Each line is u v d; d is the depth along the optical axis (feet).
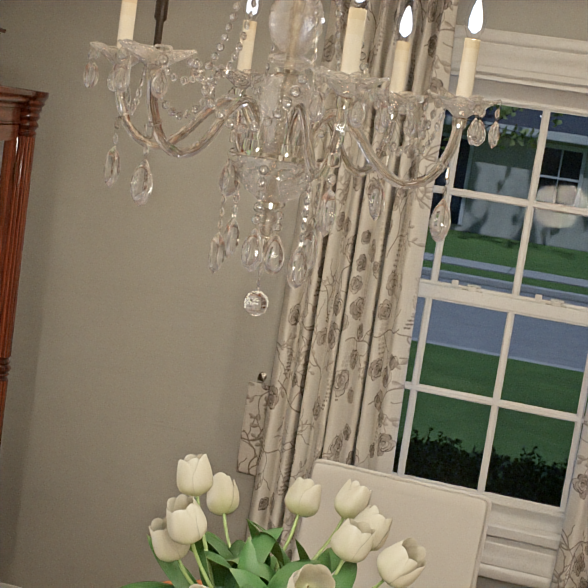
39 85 13.189
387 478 10.308
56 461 13.587
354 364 12.255
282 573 6.127
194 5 12.681
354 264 12.010
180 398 13.153
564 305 12.374
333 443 12.299
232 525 13.153
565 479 12.397
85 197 13.189
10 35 13.213
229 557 6.389
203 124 12.785
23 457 13.681
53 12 13.067
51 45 13.110
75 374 13.425
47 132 13.221
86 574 13.636
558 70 11.795
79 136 13.136
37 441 13.619
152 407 13.243
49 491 13.645
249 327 12.884
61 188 13.246
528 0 11.862
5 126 11.327
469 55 5.569
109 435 13.399
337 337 12.142
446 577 10.028
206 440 13.129
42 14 13.100
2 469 13.760
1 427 12.308
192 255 12.958
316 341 12.198
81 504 13.565
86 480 13.521
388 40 11.992
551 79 11.835
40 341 13.489
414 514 10.178
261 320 12.844
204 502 13.205
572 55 11.722
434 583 10.040
